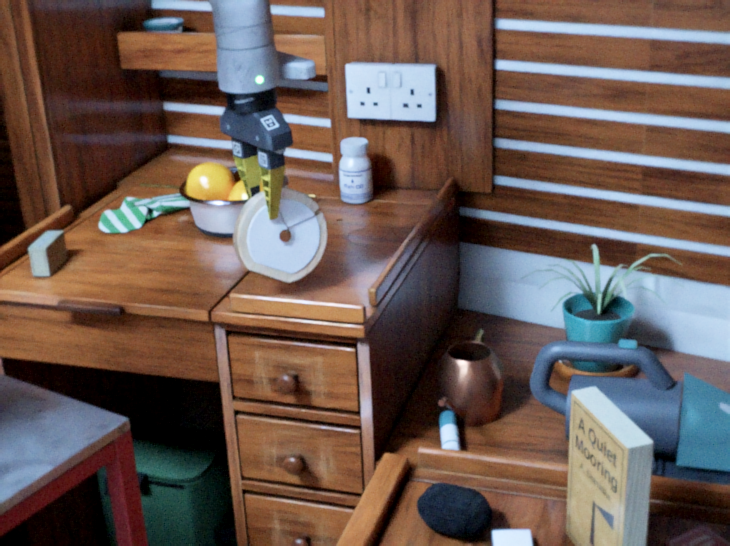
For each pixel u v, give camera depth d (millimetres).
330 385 1435
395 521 1345
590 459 1209
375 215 1728
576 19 1630
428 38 1726
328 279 1508
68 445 1283
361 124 1818
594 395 1218
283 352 1436
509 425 1537
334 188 1855
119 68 1911
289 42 1798
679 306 1726
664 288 1728
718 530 1303
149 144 2037
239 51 1286
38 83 1687
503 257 1853
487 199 1819
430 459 1441
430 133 1789
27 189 1774
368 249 1601
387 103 1760
